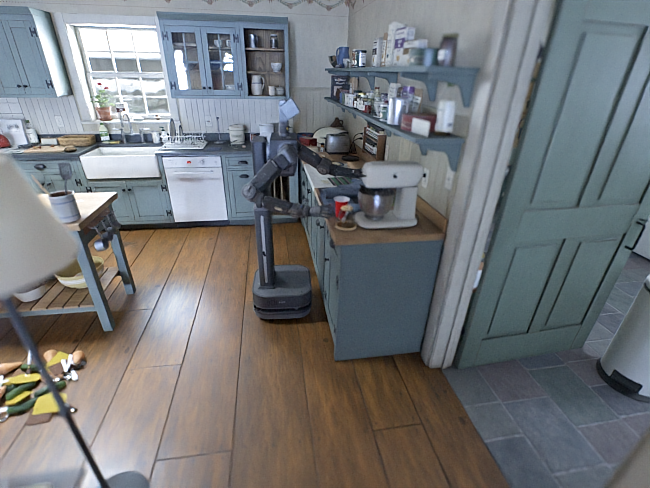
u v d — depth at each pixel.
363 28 3.178
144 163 3.468
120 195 3.607
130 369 2.083
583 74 1.388
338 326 2.052
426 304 2.084
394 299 2.023
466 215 1.654
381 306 2.033
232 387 1.986
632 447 1.707
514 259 1.795
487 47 1.400
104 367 2.090
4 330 2.353
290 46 3.731
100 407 1.843
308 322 2.518
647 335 1.868
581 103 1.448
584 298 2.082
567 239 1.807
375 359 2.208
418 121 1.675
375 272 1.907
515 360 2.225
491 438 1.741
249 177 3.742
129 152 3.808
